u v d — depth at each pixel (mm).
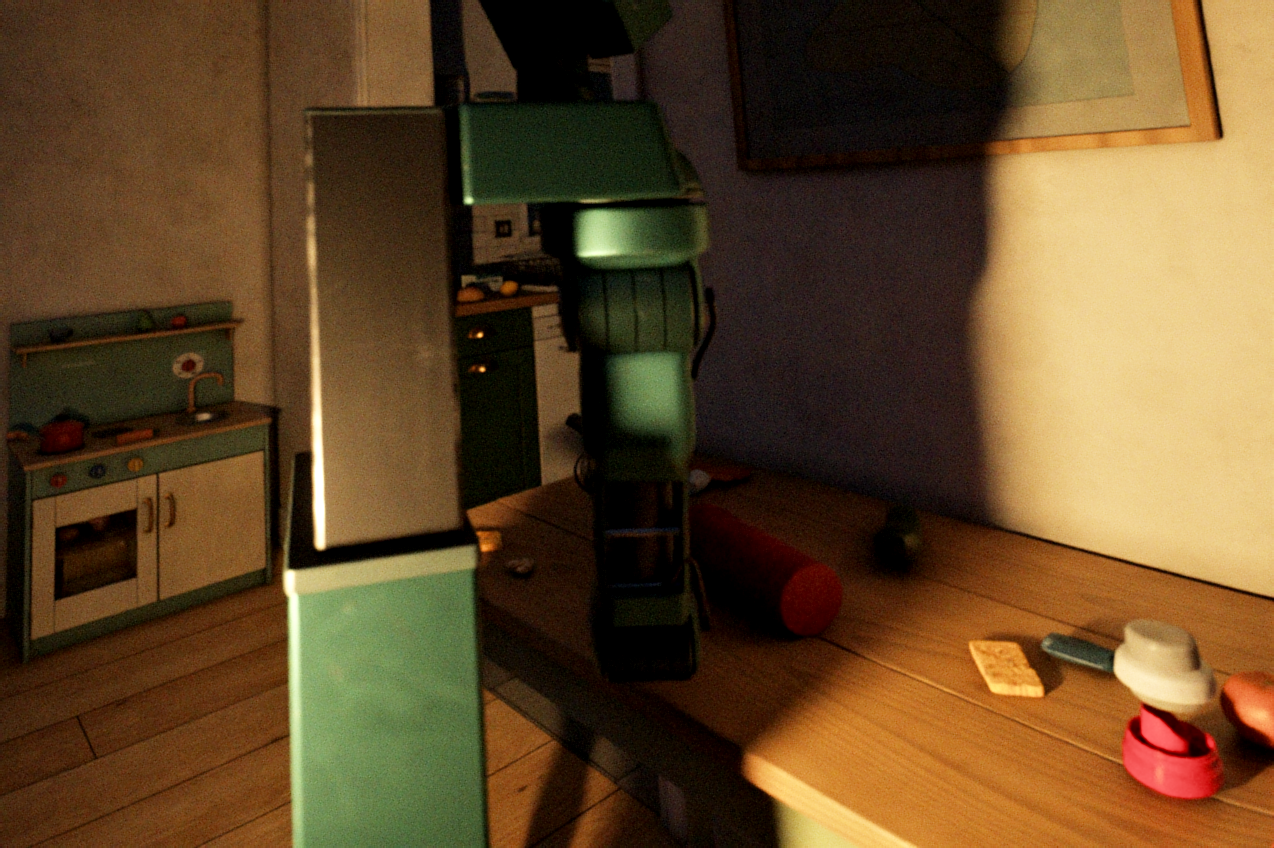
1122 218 943
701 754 715
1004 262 1040
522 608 874
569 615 855
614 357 614
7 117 2452
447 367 510
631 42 646
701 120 1430
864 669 734
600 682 758
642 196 562
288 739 1693
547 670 876
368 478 489
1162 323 909
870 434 1170
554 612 862
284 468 2734
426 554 477
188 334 2640
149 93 2709
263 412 2794
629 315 598
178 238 2704
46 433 2168
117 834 1444
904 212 1145
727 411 1364
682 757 731
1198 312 885
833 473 1211
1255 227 850
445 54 3450
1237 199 863
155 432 2303
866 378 1178
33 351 2298
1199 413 880
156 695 1868
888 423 1150
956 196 1090
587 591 906
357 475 488
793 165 1260
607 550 677
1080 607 822
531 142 545
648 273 608
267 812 1488
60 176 2517
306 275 2650
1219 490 864
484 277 2907
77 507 2135
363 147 516
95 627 2140
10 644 2118
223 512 2352
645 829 1408
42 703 1853
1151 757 564
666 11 698
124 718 1786
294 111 2767
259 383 2800
